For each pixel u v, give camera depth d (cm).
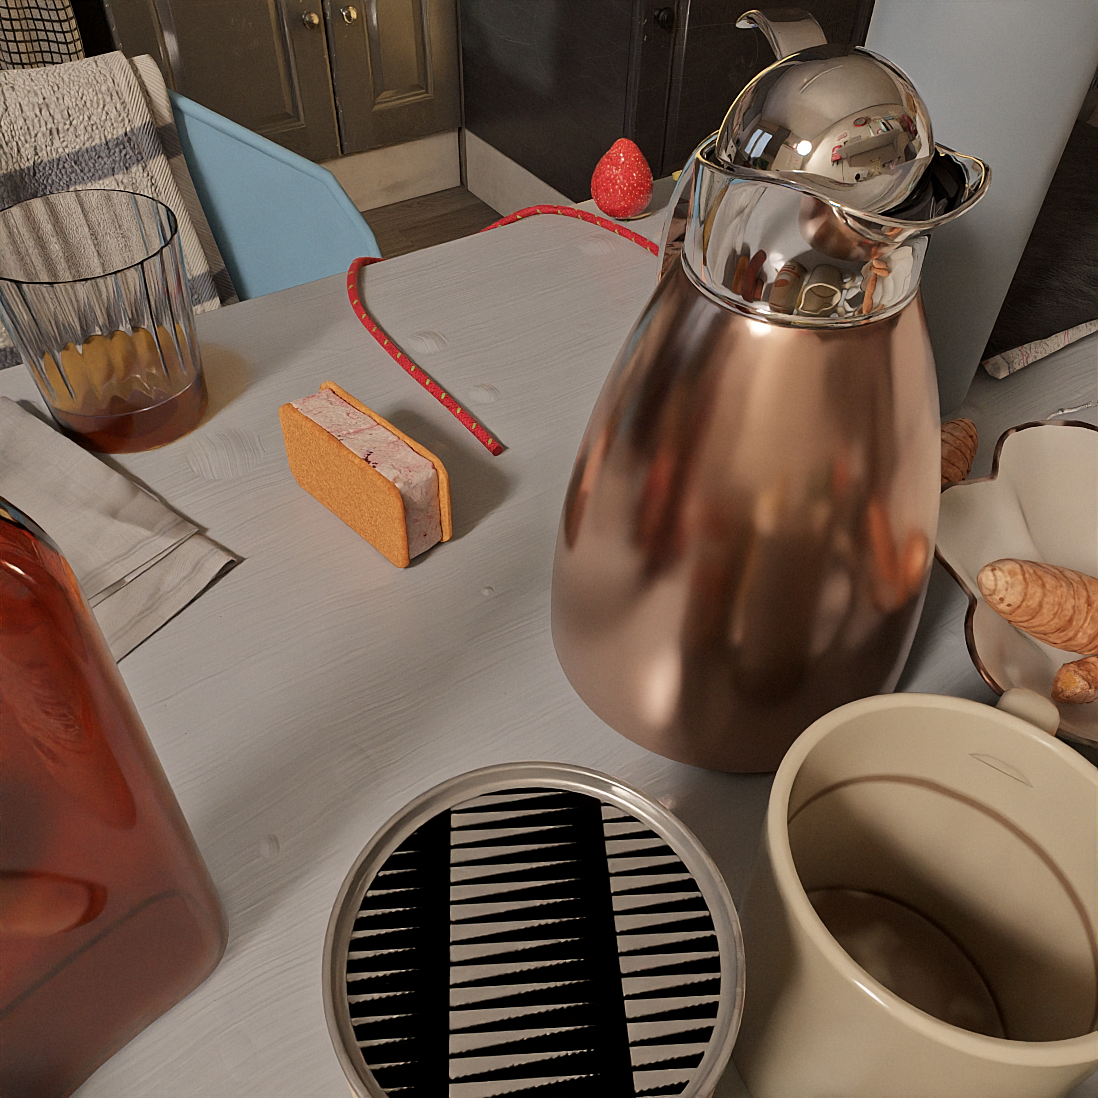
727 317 25.3
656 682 30.9
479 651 36.8
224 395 47.8
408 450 38.4
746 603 28.0
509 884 19.2
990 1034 26.9
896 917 29.1
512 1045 17.1
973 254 38.3
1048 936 24.7
